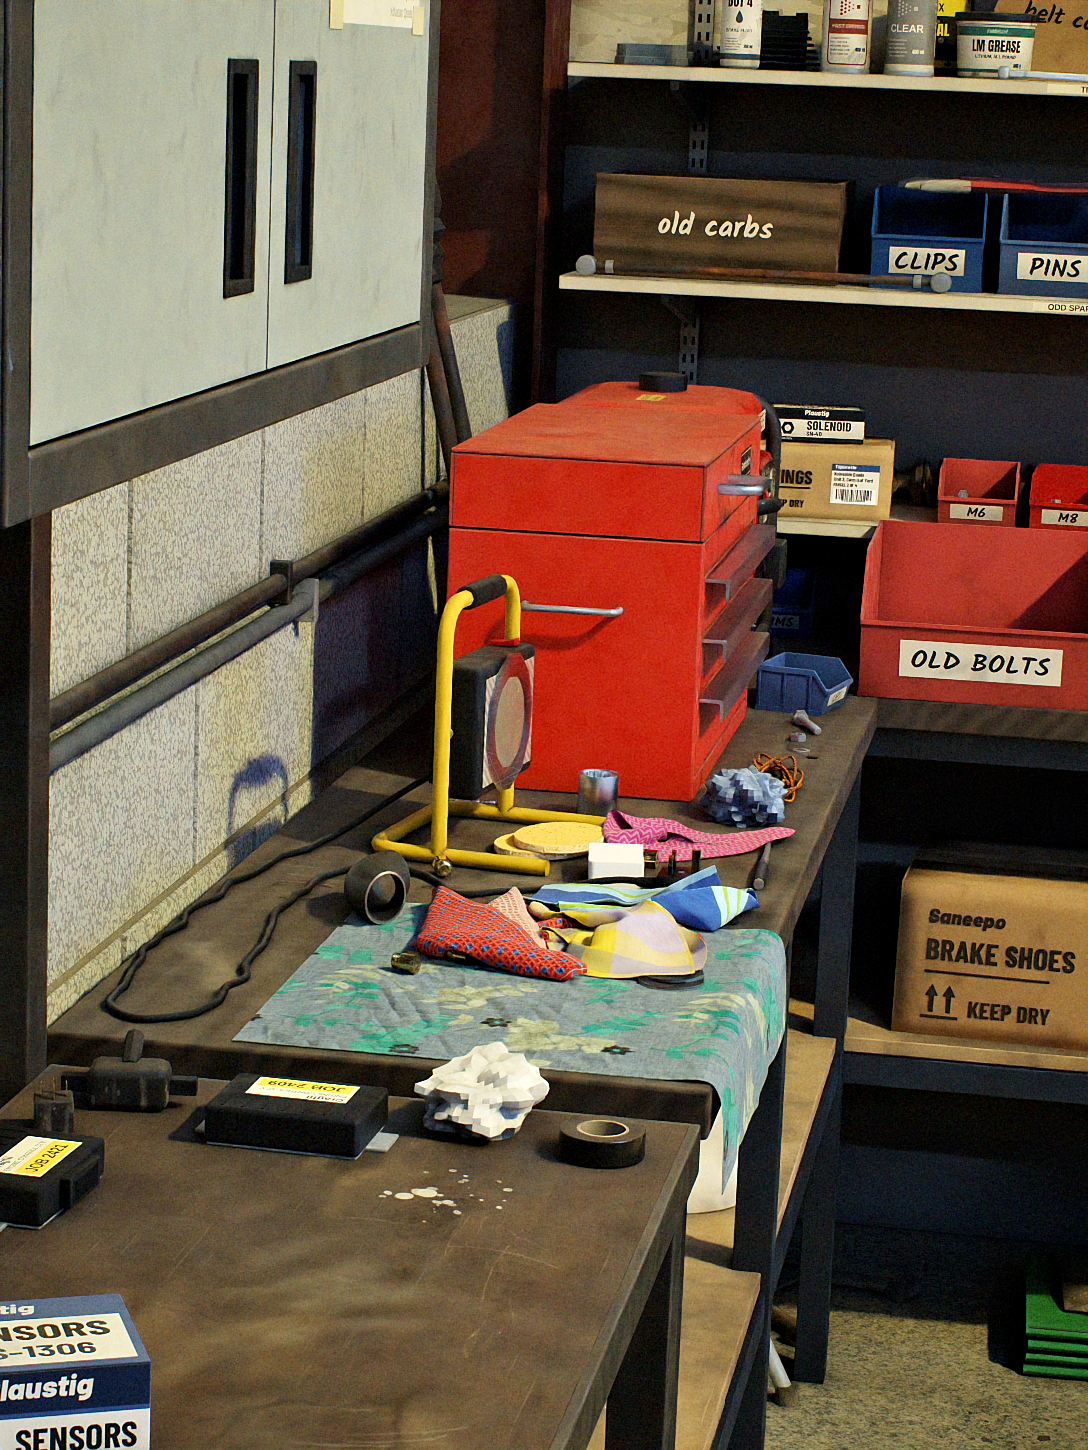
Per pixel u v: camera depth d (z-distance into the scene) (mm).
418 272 2194
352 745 3797
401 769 3556
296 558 3465
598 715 3447
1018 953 4173
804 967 4517
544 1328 2024
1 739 2422
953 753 4101
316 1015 2626
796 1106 3907
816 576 4708
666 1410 2430
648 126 4632
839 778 3597
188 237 1651
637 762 3449
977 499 4359
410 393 3966
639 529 3403
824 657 4033
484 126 4594
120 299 1546
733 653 3729
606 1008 2678
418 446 4034
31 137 1407
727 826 3348
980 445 4632
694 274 4366
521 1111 2383
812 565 4706
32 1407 1729
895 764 4738
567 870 3138
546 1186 2281
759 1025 2734
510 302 4587
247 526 3260
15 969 2454
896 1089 4828
